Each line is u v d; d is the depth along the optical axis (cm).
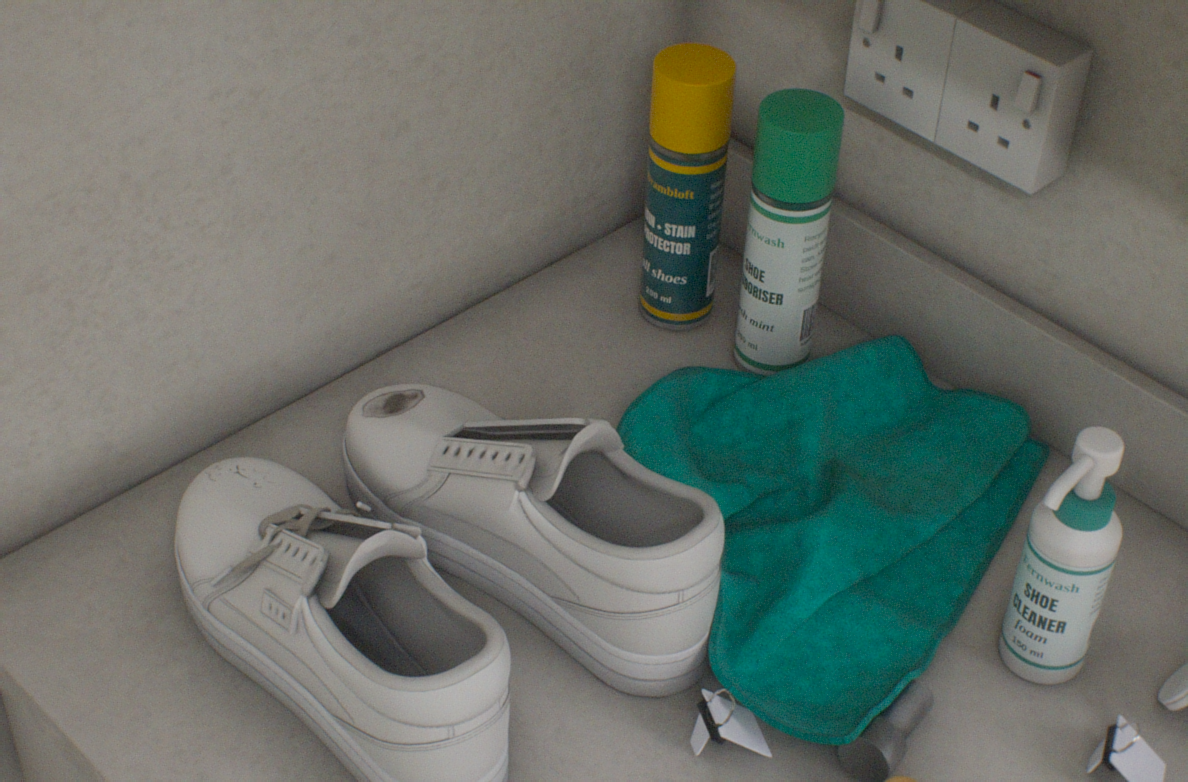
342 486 113.2
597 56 124.1
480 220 124.0
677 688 101.3
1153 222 107.3
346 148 111.6
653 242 122.1
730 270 131.4
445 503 103.3
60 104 95.3
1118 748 96.9
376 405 109.6
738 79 127.9
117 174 100.2
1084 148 108.6
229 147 104.9
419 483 105.3
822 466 114.1
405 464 106.4
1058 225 112.6
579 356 123.5
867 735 96.2
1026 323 115.4
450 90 115.5
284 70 104.9
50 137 95.9
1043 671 102.5
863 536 107.4
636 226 135.0
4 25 90.6
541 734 99.4
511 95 119.9
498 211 124.9
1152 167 105.6
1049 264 114.5
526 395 120.3
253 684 101.2
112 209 101.2
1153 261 108.5
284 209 110.5
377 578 101.7
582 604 99.7
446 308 126.2
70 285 101.8
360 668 89.6
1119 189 108.0
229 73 102.2
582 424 103.3
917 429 117.1
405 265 120.9
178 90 100.3
